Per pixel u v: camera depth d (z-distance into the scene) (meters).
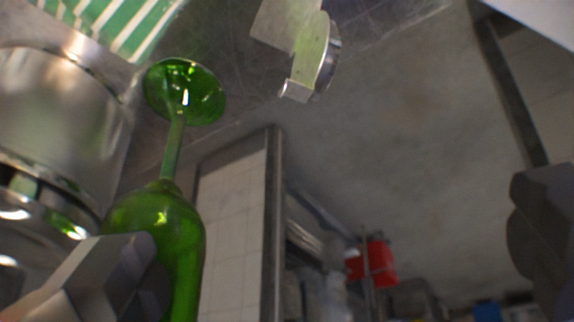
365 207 2.447
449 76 1.478
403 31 1.309
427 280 3.822
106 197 0.274
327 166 2.047
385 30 0.245
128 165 0.389
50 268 0.280
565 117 0.930
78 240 0.237
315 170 2.083
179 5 0.213
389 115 1.686
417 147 1.885
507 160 1.965
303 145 1.889
